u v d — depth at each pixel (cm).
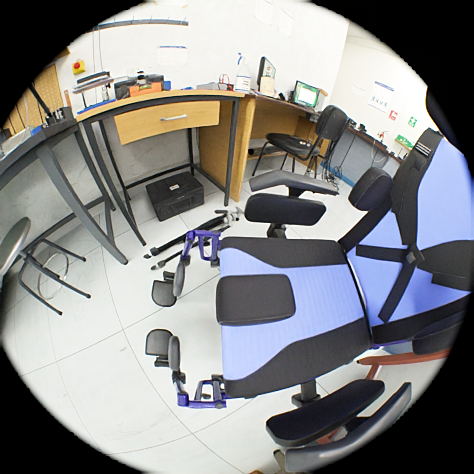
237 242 33.0
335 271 30.7
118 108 27.7
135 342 48.9
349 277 30.2
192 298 65.9
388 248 21.8
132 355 44.8
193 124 49.6
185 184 94.0
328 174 158.9
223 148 89.2
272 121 126.2
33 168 34.4
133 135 38.6
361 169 138.7
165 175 115.6
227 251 31.7
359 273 30.8
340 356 18.2
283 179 29.6
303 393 18.1
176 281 35.5
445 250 7.5
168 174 116.8
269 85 58.1
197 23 27.4
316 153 96.1
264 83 57.0
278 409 34.1
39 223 55.1
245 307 15.5
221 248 33.2
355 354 18.2
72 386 22.7
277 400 37.2
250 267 29.5
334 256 33.6
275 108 69.7
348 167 154.0
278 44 55.9
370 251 27.1
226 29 36.7
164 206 85.0
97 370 34.7
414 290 13.6
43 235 57.3
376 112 125.3
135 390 34.4
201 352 51.0
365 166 131.6
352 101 150.2
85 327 46.0
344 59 92.6
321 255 33.1
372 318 22.8
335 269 31.1
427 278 11.0
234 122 58.6
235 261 30.1
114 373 36.8
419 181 12.2
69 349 35.2
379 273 24.1
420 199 13.0
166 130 45.1
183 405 13.8
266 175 31.8
